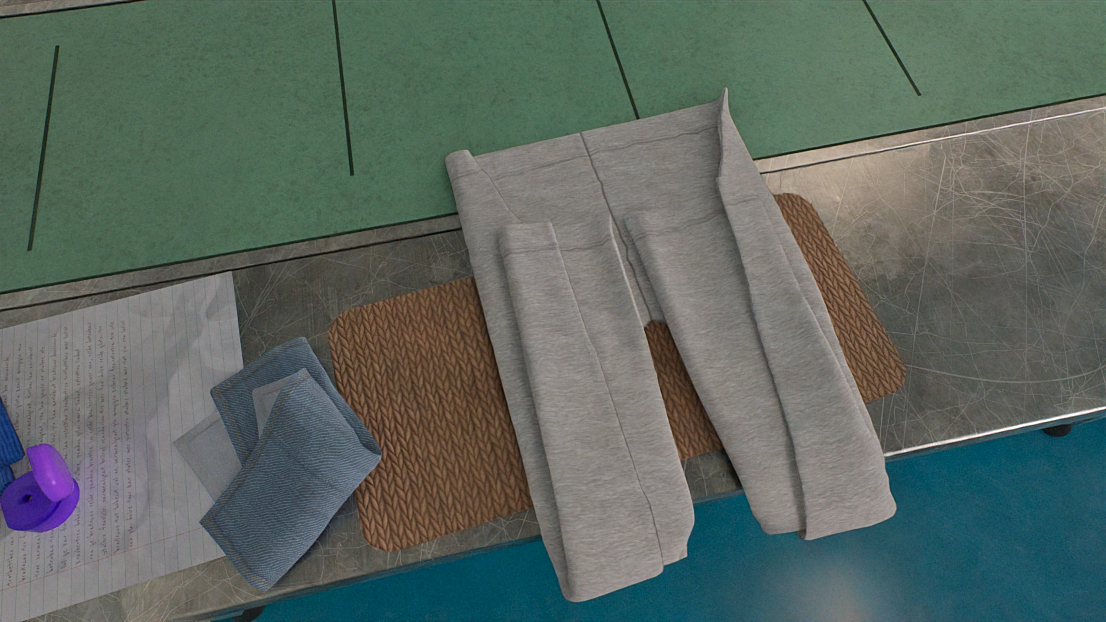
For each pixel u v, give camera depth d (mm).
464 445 421
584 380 420
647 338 453
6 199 506
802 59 569
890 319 463
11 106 545
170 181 514
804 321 430
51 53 571
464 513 403
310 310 466
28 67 564
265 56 570
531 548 1125
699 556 1119
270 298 471
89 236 493
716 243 472
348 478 388
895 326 461
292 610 1084
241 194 509
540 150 522
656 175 510
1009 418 433
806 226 492
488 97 551
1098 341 456
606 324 445
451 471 414
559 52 573
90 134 533
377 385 438
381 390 437
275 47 575
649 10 595
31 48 573
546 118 542
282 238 492
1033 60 567
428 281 476
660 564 397
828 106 547
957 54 571
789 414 412
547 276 452
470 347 450
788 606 1087
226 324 462
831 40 578
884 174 517
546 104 548
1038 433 1211
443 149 528
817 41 578
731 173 499
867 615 1081
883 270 480
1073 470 1183
